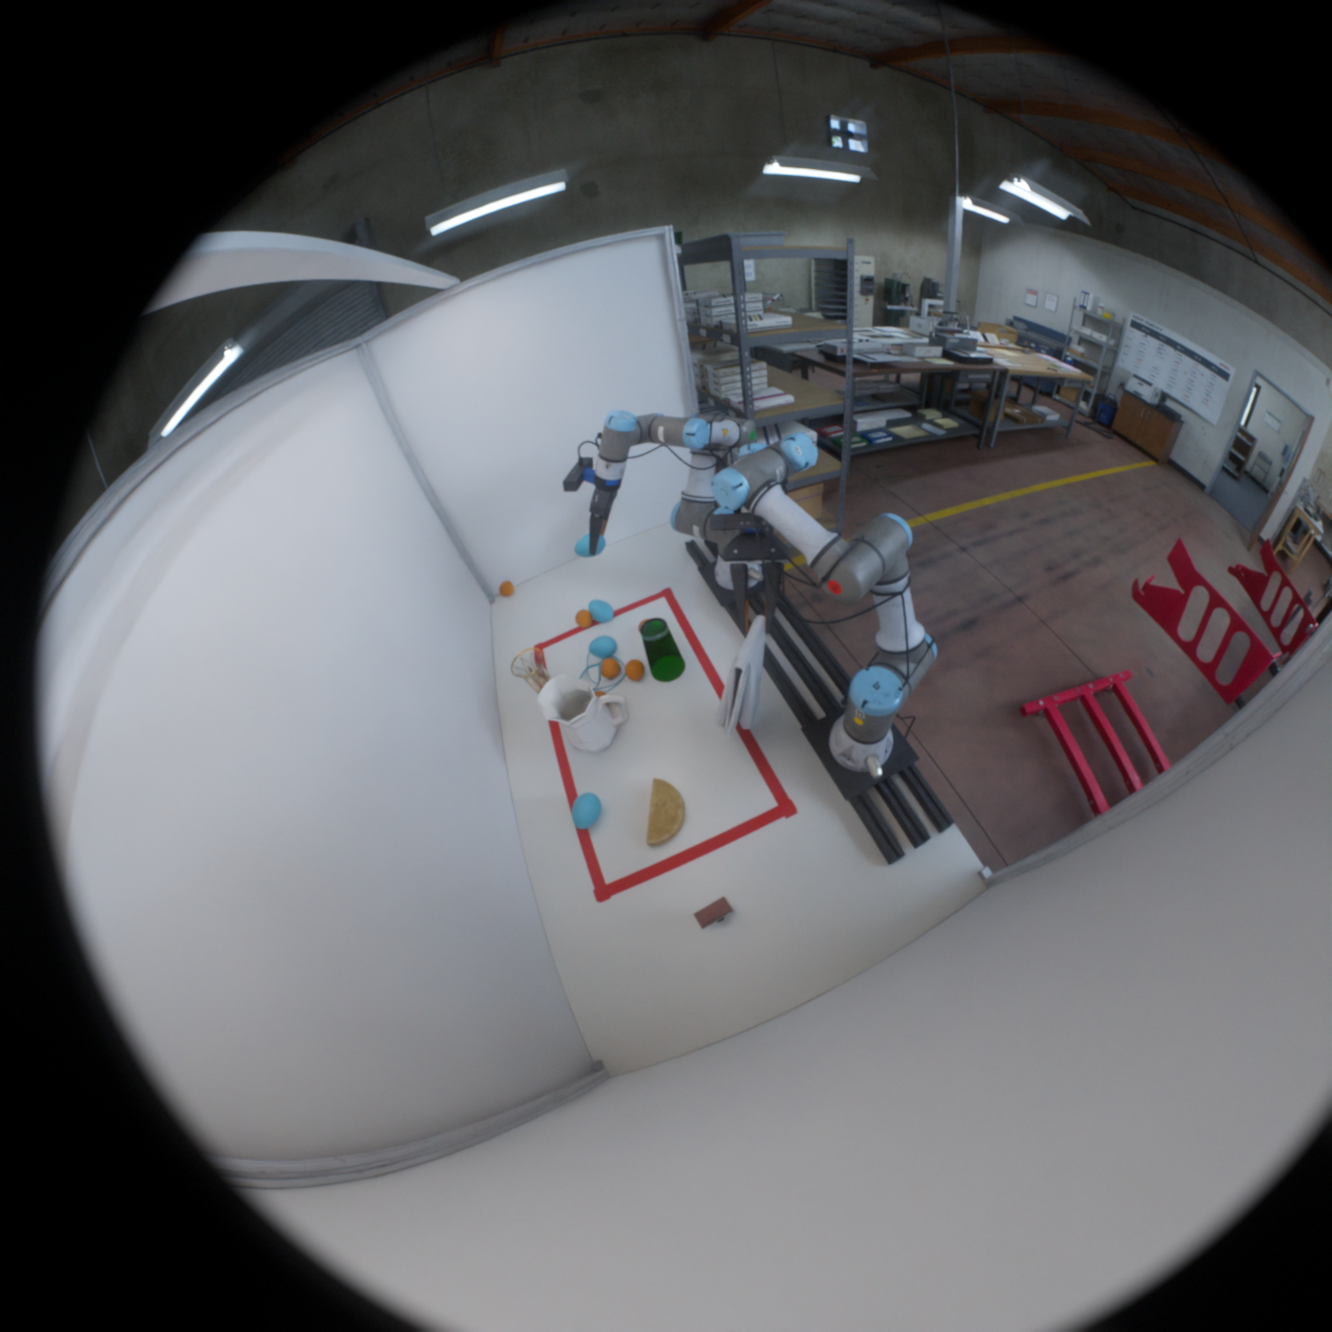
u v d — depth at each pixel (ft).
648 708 3.282
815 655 3.406
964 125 6.267
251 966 0.435
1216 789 0.641
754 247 3.804
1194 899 0.391
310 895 0.810
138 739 0.273
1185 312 6.852
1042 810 5.343
